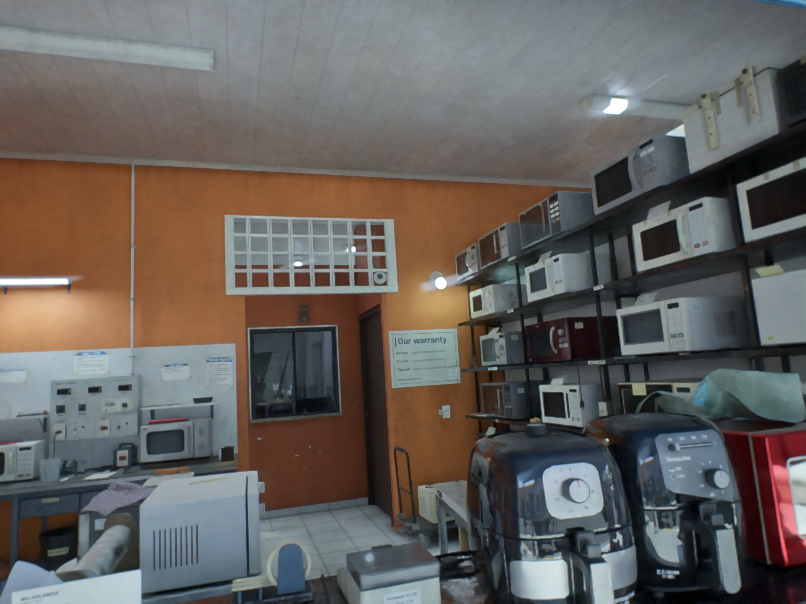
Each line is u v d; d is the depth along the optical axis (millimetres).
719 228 2521
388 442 5168
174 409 4443
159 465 3966
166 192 4696
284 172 5041
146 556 1582
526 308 4032
